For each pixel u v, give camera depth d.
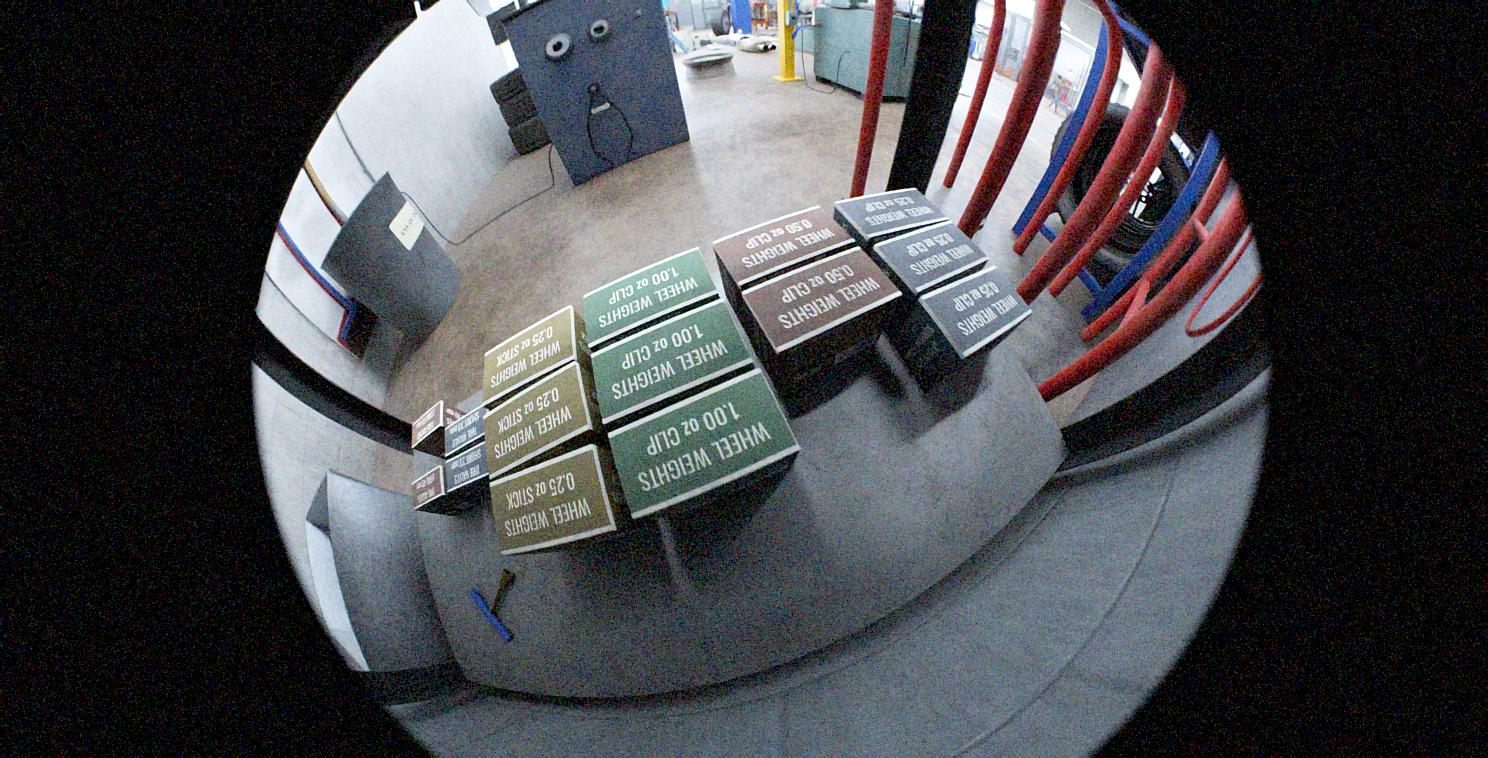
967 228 0.482
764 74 1.652
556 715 0.167
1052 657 0.076
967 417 0.344
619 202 0.908
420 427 0.282
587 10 0.410
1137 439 0.164
